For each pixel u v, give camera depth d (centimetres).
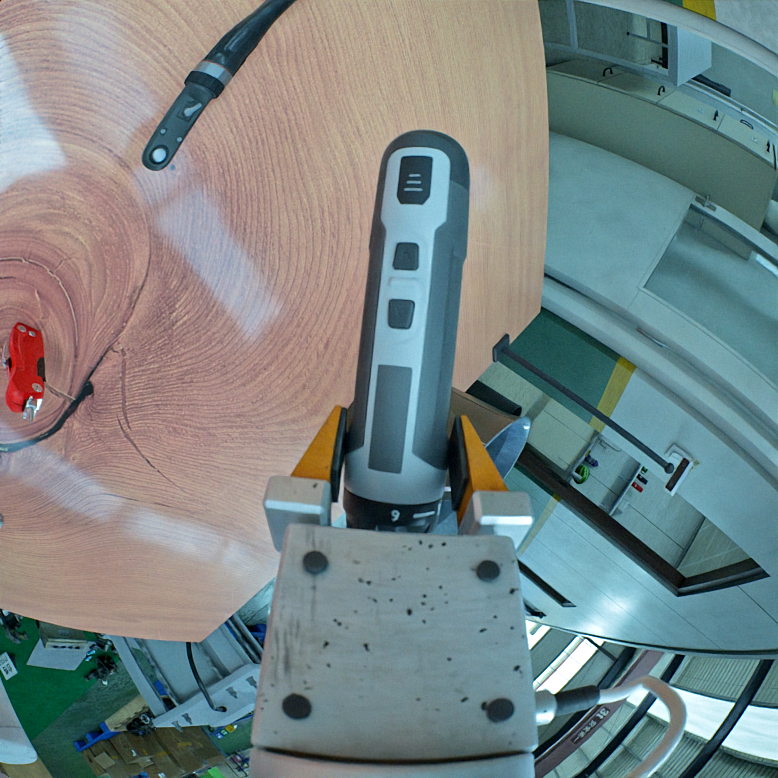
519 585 9.0
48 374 29.2
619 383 110.8
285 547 9.4
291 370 55.3
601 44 163.6
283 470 67.1
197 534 59.4
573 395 90.5
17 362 20.7
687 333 94.8
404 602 8.5
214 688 83.2
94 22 12.6
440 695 6.7
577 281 112.6
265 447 60.4
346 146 39.9
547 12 122.2
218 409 49.4
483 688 6.8
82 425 35.0
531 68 49.3
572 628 597.9
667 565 179.8
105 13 12.6
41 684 106.5
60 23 9.8
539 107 57.2
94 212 25.3
